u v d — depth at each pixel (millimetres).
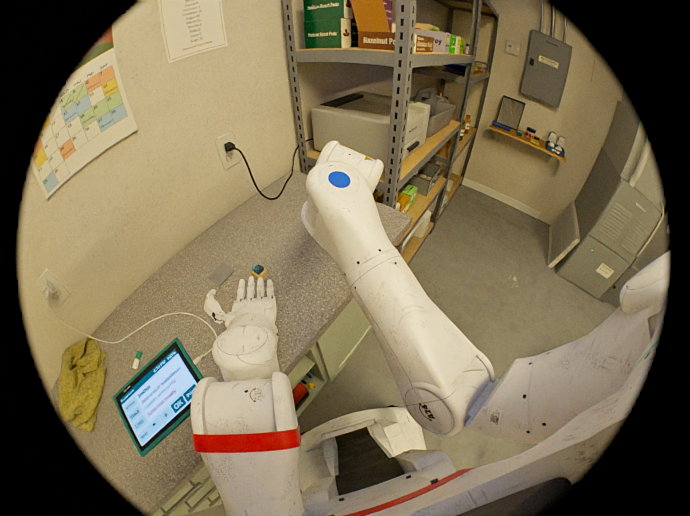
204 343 511
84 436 286
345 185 311
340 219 297
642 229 891
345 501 168
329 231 307
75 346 432
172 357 473
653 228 798
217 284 616
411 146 886
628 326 89
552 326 1372
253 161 831
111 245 512
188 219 714
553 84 1218
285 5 528
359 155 363
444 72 1147
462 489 77
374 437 616
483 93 1723
